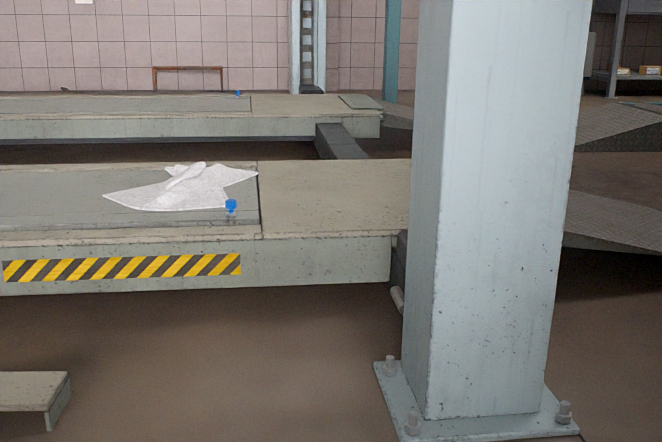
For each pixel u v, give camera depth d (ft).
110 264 4.628
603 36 18.439
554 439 3.487
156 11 16.752
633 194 8.169
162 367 4.128
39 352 4.276
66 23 16.564
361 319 4.805
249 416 3.651
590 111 12.052
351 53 17.706
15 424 3.538
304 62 13.207
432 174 3.297
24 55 16.669
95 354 4.266
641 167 9.588
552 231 3.304
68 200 5.404
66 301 5.015
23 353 4.260
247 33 17.205
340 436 3.492
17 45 16.574
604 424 3.617
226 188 5.821
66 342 4.409
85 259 4.594
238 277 4.782
